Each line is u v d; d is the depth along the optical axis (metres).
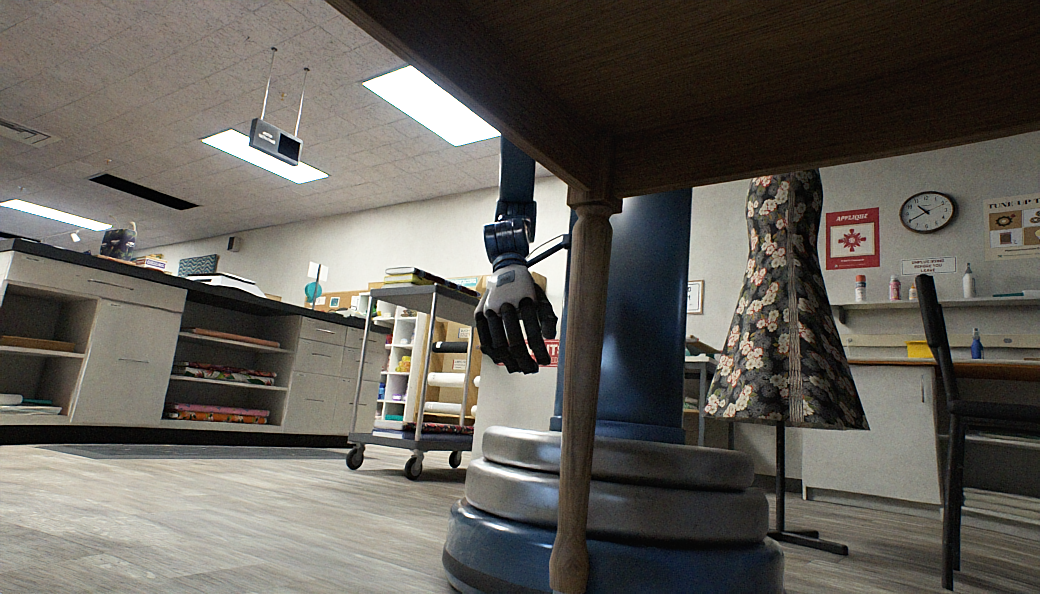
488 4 0.646
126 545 1.163
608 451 0.955
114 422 3.120
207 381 3.529
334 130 5.673
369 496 2.069
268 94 5.134
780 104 0.766
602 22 0.657
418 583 1.070
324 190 7.276
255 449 3.437
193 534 1.287
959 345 3.946
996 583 1.795
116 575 0.983
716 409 2.059
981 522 3.381
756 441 4.541
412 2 0.583
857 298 4.258
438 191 6.925
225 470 2.434
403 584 1.055
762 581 0.938
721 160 0.795
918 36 0.642
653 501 0.914
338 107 5.231
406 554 1.278
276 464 2.836
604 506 0.916
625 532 0.907
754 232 2.176
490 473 1.043
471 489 1.092
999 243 3.989
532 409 2.748
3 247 2.872
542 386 2.743
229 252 9.527
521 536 0.934
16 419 2.843
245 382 3.765
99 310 3.085
